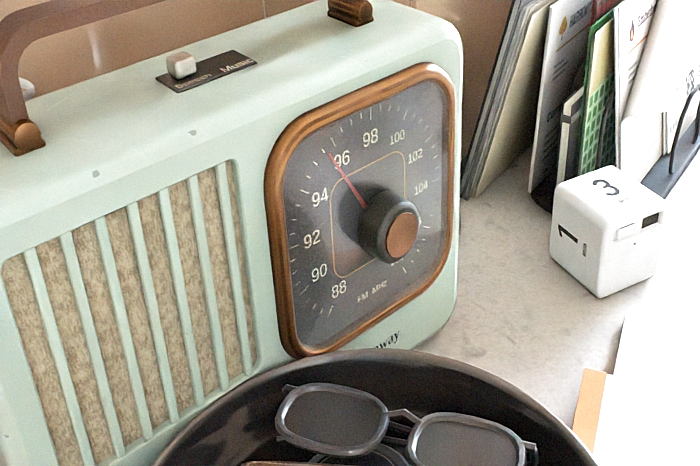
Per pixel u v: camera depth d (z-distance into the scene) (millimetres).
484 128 653
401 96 431
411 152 453
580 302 576
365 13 439
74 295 339
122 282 357
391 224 420
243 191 380
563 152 625
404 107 436
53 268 331
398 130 439
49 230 319
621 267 570
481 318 567
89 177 325
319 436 385
